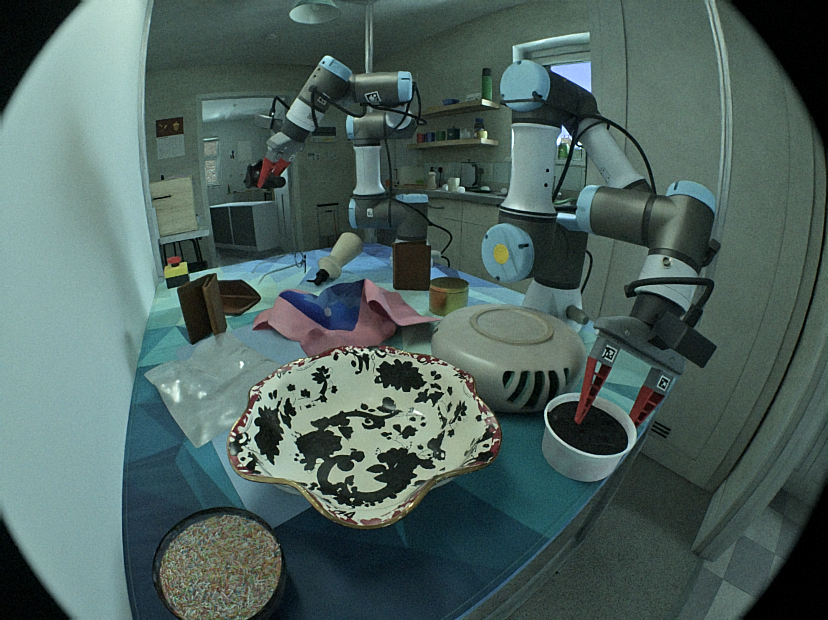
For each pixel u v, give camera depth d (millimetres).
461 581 201
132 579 160
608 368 293
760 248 666
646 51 760
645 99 847
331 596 188
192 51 2104
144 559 181
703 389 918
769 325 674
